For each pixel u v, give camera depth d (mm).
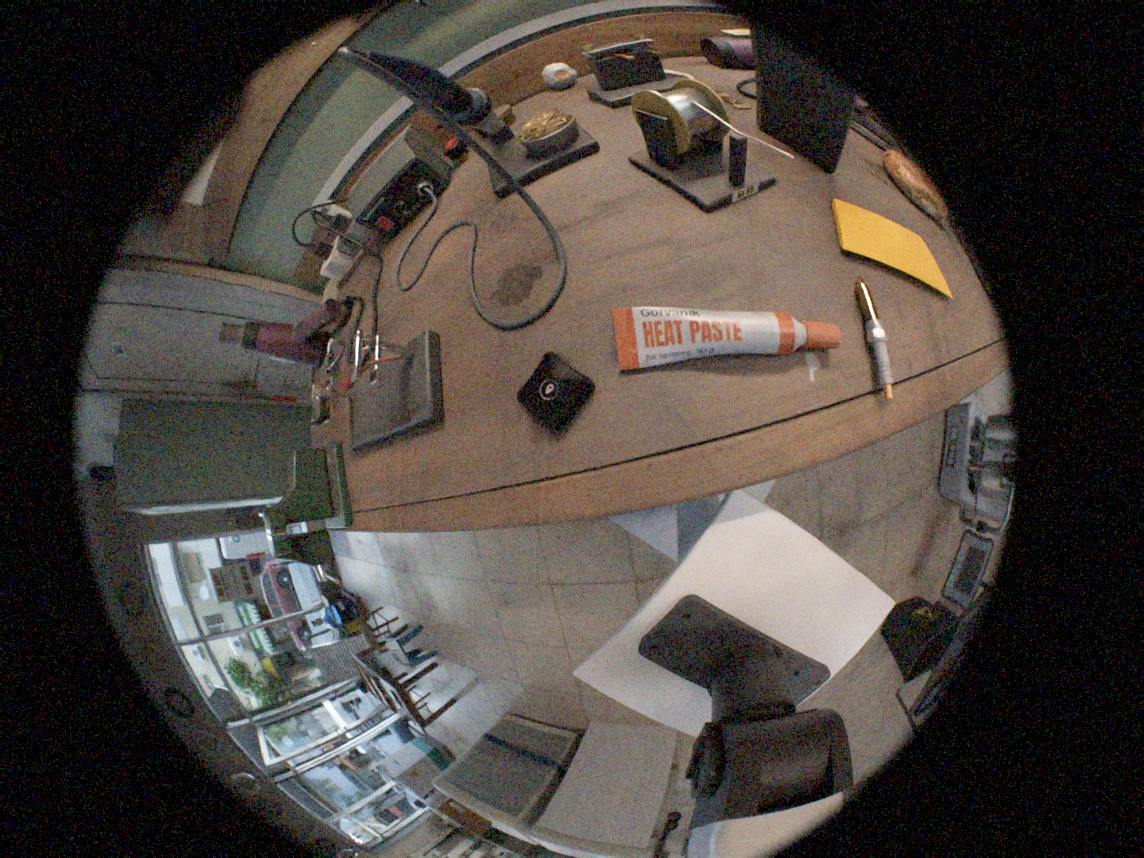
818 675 82
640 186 128
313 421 210
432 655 1552
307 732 829
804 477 666
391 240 283
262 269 299
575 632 1080
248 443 727
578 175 150
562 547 1115
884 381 59
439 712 1373
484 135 202
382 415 228
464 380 197
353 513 304
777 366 102
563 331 159
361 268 328
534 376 157
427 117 173
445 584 1481
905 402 55
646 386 137
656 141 91
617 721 941
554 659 1130
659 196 123
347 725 1184
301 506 266
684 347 116
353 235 278
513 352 176
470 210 205
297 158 128
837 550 561
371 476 269
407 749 1692
